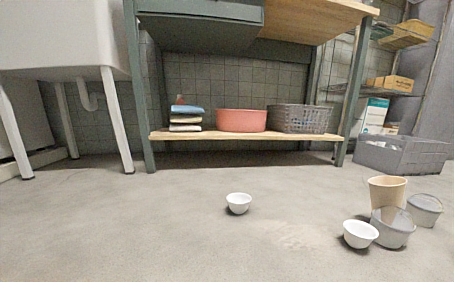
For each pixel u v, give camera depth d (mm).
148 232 432
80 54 587
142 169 897
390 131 1330
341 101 1425
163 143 1283
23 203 535
